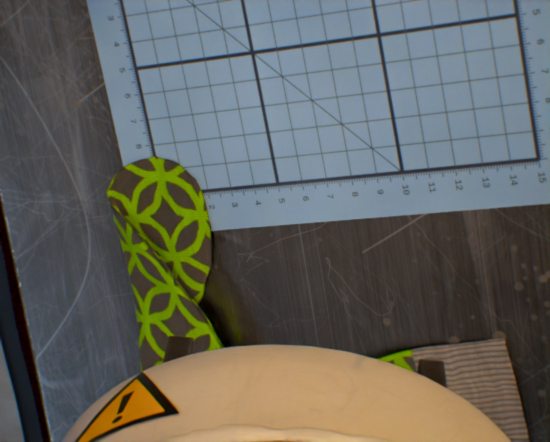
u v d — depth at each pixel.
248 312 0.587
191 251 0.581
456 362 0.554
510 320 0.543
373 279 0.561
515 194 0.526
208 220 0.578
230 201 0.573
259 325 0.587
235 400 0.204
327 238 0.563
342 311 0.570
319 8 0.535
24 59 0.595
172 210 0.580
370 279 0.561
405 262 0.553
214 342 0.586
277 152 0.559
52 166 0.605
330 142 0.549
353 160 0.547
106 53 0.576
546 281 0.533
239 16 0.549
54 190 0.608
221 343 0.588
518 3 0.506
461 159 0.530
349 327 0.571
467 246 0.541
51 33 0.587
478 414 0.220
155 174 0.580
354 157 0.546
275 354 0.217
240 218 0.573
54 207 0.610
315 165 0.554
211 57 0.558
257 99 0.556
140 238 0.580
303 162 0.555
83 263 0.612
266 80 0.552
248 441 0.170
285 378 0.209
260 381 0.208
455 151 0.530
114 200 0.584
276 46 0.546
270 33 0.546
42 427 1.705
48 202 0.611
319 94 0.545
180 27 0.560
